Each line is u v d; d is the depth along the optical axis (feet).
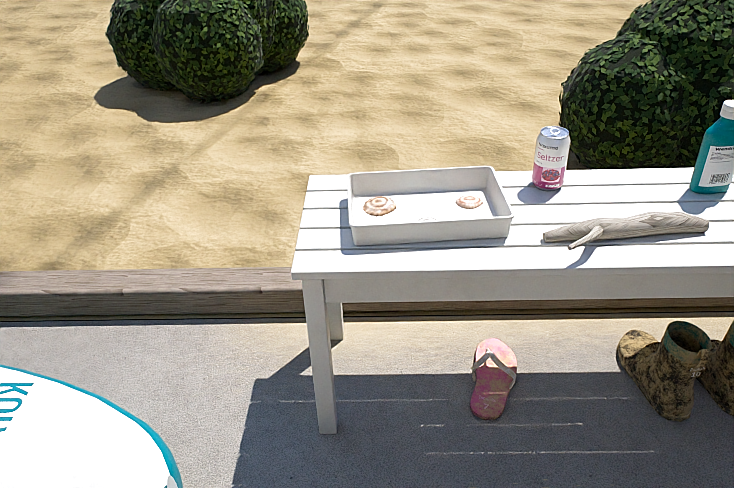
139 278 5.556
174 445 4.433
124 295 5.431
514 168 7.631
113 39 9.511
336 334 5.220
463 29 12.387
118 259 6.321
